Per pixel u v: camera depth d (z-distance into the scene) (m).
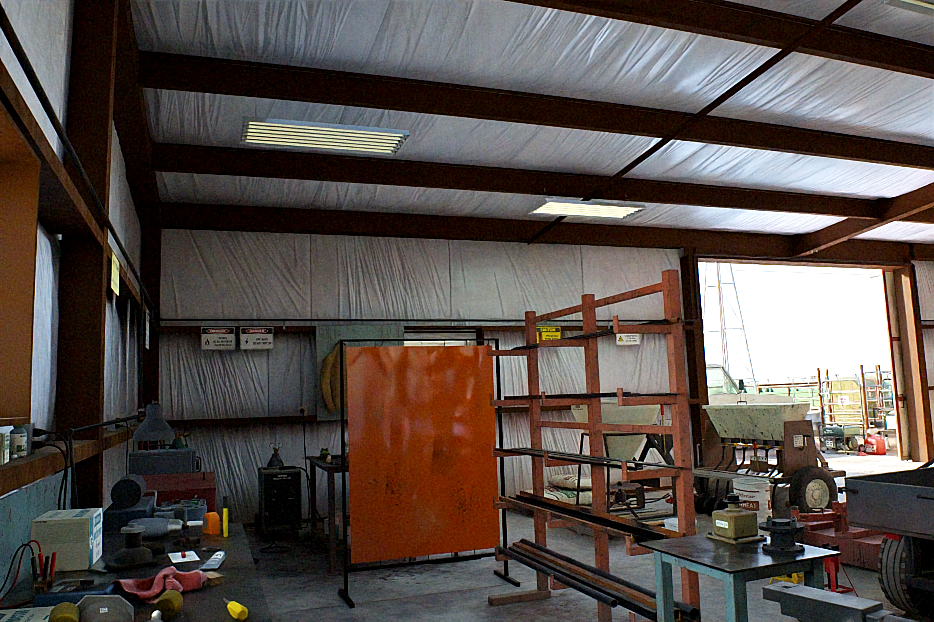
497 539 5.348
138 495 3.119
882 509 3.722
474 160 7.374
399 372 5.267
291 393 8.276
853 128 7.120
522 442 9.152
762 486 6.242
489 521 5.349
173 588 1.736
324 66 5.488
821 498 6.938
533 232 9.369
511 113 6.097
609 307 9.838
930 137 7.395
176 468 4.671
